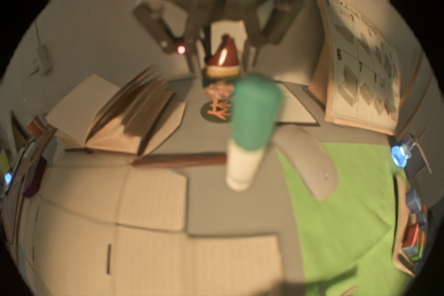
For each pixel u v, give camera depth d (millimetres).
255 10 57
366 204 101
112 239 88
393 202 89
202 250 91
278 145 138
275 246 91
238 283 74
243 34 207
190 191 125
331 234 91
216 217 111
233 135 75
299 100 228
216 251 91
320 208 108
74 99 133
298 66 259
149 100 167
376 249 61
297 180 129
